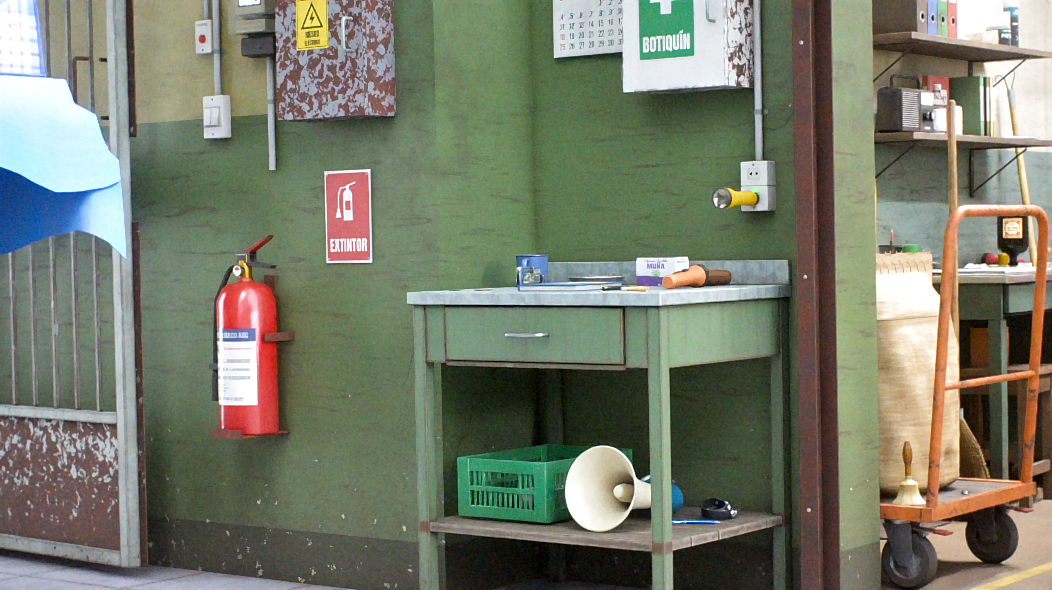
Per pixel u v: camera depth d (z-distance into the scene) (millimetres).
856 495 4960
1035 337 5464
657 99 5173
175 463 5727
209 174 5602
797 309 4827
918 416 5262
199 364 5653
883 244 6966
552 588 5281
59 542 5799
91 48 5621
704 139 5091
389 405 5230
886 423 5237
